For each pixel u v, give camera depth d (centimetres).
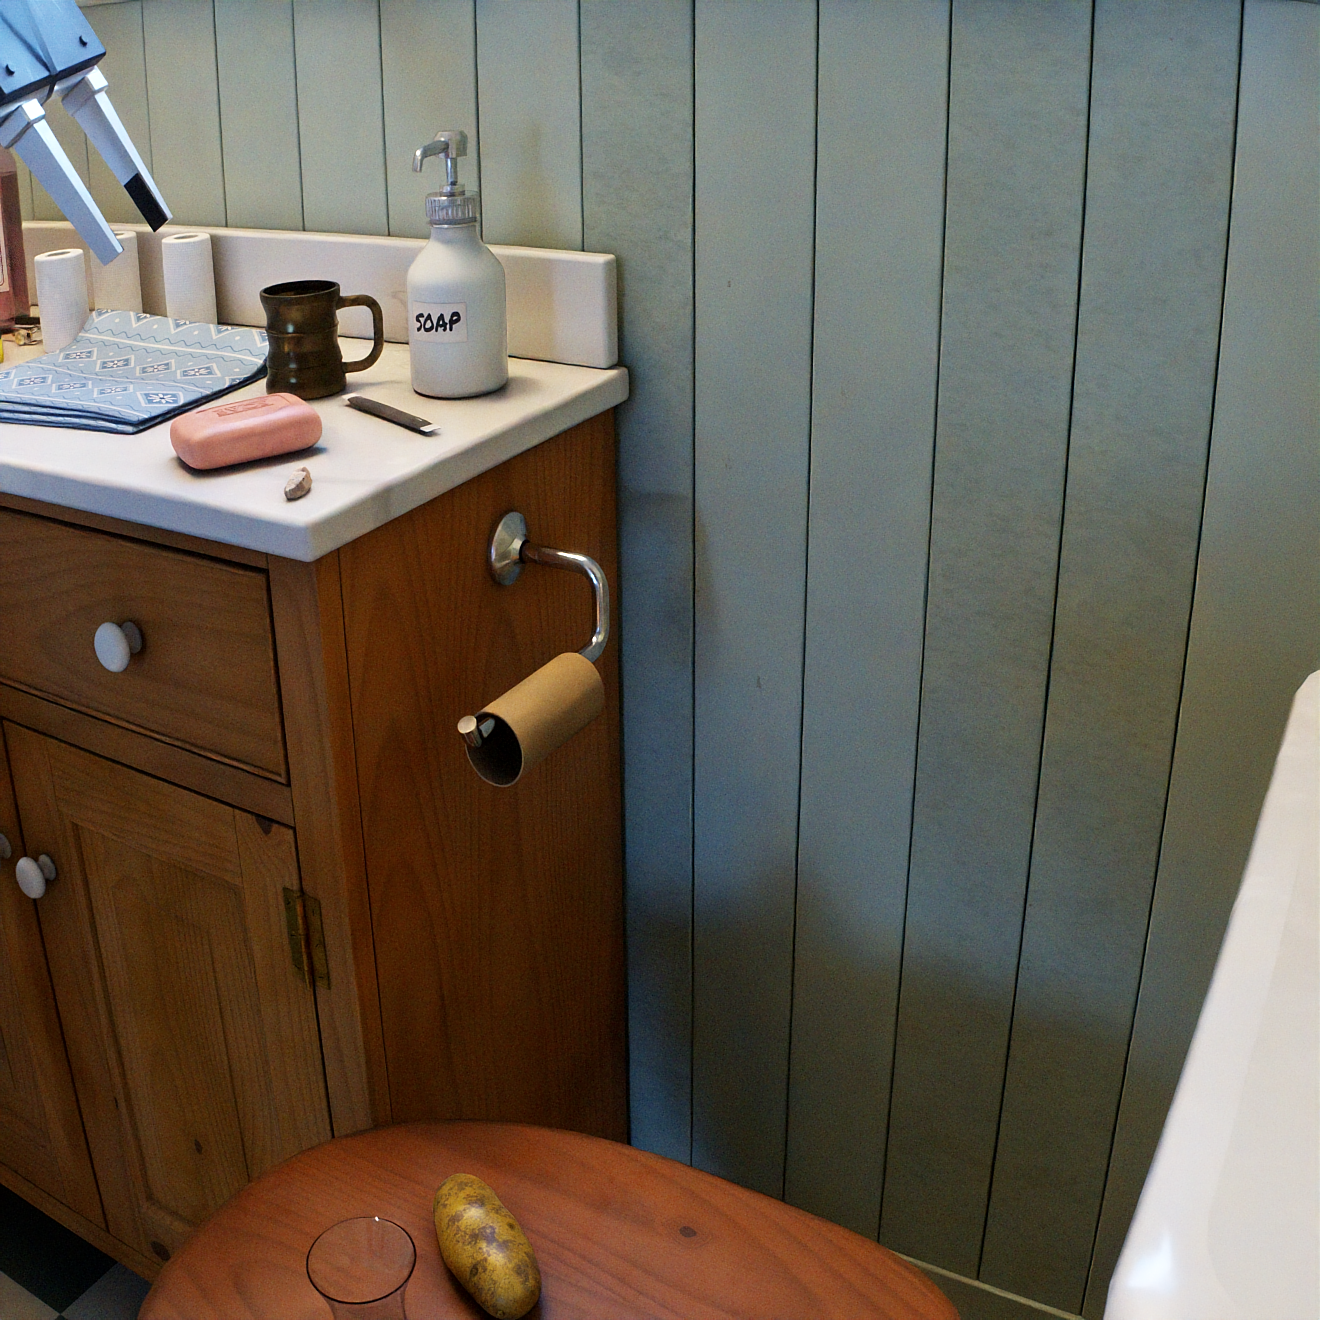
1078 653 102.4
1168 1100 109.8
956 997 116.7
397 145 117.3
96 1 128.2
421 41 113.0
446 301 101.9
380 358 116.0
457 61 112.0
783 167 101.8
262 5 119.6
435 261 101.9
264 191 125.9
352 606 90.1
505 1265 78.2
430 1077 106.9
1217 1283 32.3
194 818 100.1
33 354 122.9
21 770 109.9
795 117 100.1
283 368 104.8
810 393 106.7
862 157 98.7
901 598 108.1
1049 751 106.0
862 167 98.9
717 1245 83.8
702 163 104.8
